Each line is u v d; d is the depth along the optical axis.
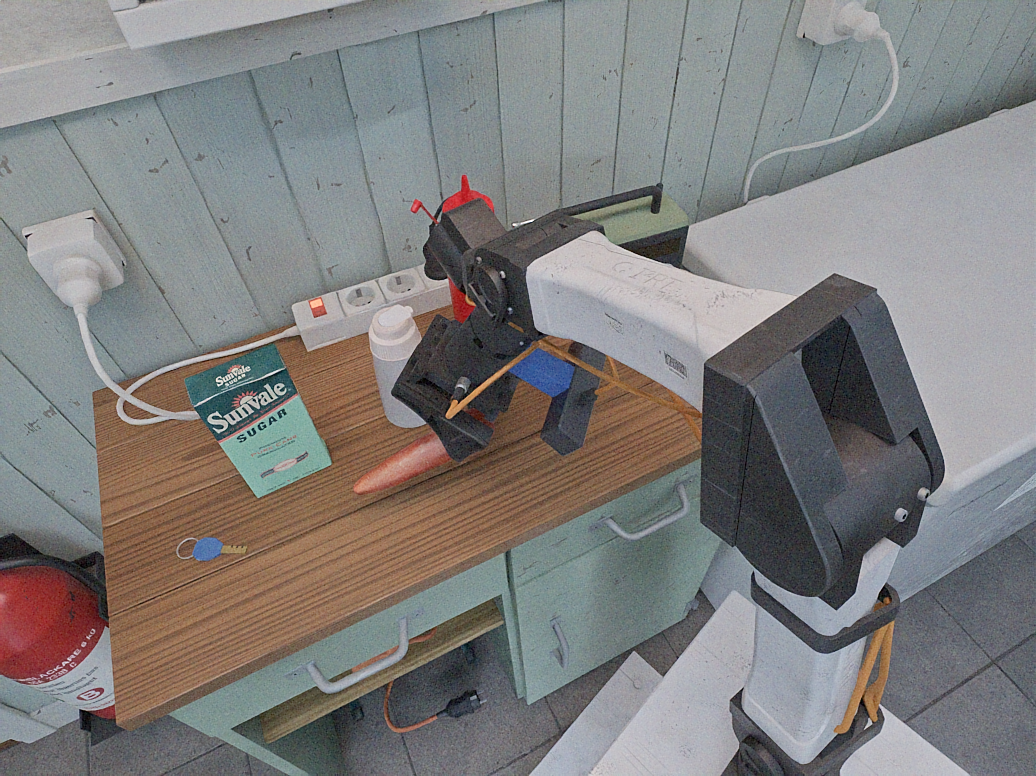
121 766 1.321
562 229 0.435
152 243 0.759
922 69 1.176
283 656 0.638
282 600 0.652
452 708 1.334
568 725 1.339
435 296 0.898
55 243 0.663
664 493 0.832
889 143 1.288
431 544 0.686
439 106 0.803
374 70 0.736
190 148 0.705
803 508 0.274
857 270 0.953
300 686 0.734
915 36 1.107
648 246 0.818
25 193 0.664
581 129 0.925
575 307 0.397
